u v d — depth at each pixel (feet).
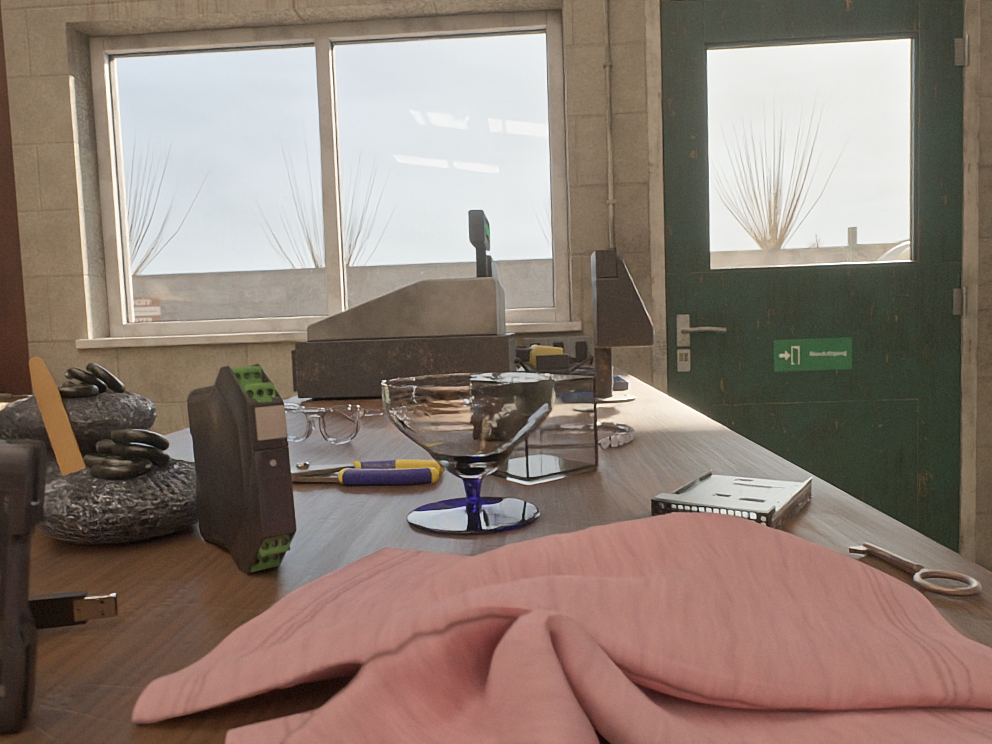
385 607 1.003
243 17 7.526
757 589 0.745
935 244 7.190
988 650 0.707
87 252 7.743
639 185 7.301
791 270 7.281
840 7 7.079
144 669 0.878
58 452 1.646
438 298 4.180
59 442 1.653
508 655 0.615
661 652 0.661
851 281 7.258
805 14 7.101
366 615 0.978
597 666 0.597
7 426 1.710
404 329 4.203
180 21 7.568
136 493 1.364
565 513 1.531
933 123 7.110
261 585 1.158
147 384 7.720
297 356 4.208
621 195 7.318
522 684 0.589
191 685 0.754
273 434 1.158
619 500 1.626
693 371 7.404
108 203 7.987
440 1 7.320
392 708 0.664
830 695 0.652
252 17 7.534
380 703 0.662
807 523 1.394
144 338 7.587
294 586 1.148
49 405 1.672
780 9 7.110
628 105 7.252
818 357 7.325
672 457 2.112
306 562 1.266
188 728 0.742
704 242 7.307
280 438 1.165
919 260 7.209
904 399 7.302
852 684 0.655
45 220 7.652
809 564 0.807
